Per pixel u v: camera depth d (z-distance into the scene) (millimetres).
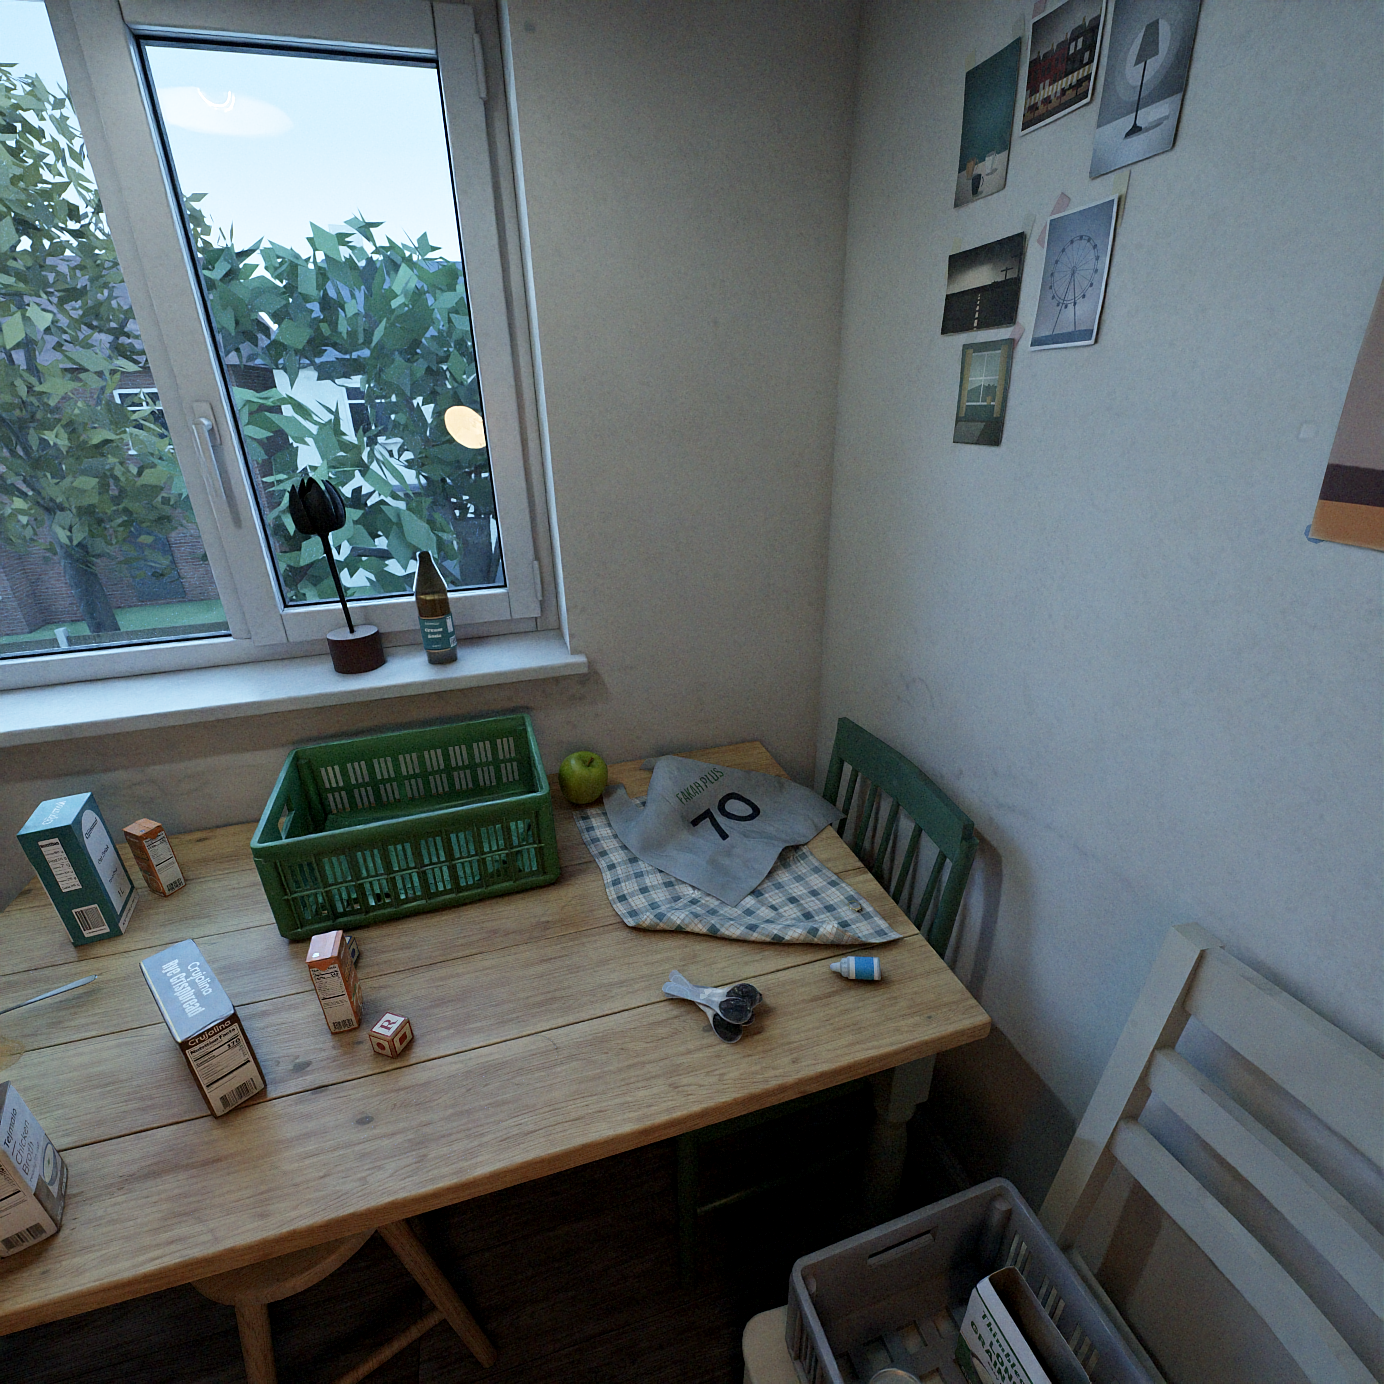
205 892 1066
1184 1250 789
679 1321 1146
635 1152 1411
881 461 1180
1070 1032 927
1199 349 638
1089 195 725
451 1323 1040
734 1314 1154
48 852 903
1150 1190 718
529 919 1002
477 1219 1297
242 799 1255
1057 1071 961
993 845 1032
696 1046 802
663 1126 721
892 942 948
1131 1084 725
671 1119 722
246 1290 821
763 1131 1448
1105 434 750
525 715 1248
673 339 1167
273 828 971
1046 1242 714
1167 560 700
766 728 1540
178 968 766
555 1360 1100
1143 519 720
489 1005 861
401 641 1394
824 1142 1423
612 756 1451
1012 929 1015
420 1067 781
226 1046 711
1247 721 644
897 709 1241
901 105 995
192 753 1197
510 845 1022
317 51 1024
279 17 972
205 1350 1112
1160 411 685
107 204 1011
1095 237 721
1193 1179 684
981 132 853
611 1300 1175
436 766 1342
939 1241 775
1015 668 936
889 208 1058
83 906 945
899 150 1015
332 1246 866
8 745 1071
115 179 1003
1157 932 772
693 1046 802
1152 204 660
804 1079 763
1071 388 784
